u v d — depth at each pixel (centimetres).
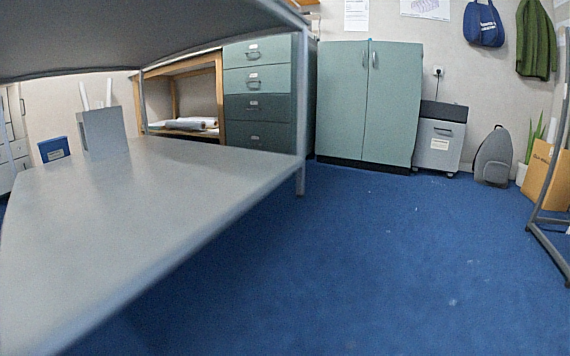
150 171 77.0
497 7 86.4
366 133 131.3
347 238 74.2
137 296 43.4
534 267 40.0
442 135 118.3
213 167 82.7
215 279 54.6
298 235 76.8
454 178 126.0
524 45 80.3
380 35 140.3
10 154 59.0
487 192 101.5
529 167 89.6
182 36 83.6
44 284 18.9
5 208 60.2
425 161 128.5
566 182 59.7
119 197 54.4
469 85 120.2
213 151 105.7
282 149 129.3
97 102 146.4
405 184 119.3
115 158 94.1
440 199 98.6
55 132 128.5
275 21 75.2
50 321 13.7
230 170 79.7
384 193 108.8
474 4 92.8
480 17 93.7
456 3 102.8
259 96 125.2
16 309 11.4
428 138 123.4
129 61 112.9
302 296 50.2
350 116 132.7
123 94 194.0
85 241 33.1
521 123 104.8
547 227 56.5
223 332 38.5
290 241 73.4
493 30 86.9
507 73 100.8
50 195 49.0
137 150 109.6
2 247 20.2
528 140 100.0
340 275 57.1
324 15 153.4
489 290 39.9
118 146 101.7
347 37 152.2
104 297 22.5
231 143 146.5
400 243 68.9
